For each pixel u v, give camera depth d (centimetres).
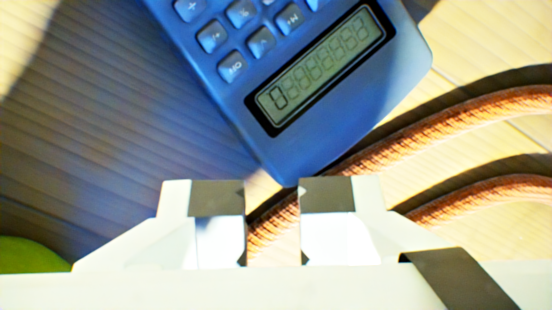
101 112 34.8
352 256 19.1
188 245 18.9
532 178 45.4
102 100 34.6
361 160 40.2
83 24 33.1
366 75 36.7
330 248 19.2
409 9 39.0
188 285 15.1
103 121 35.0
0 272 32.0
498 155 44.8
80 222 36.3
